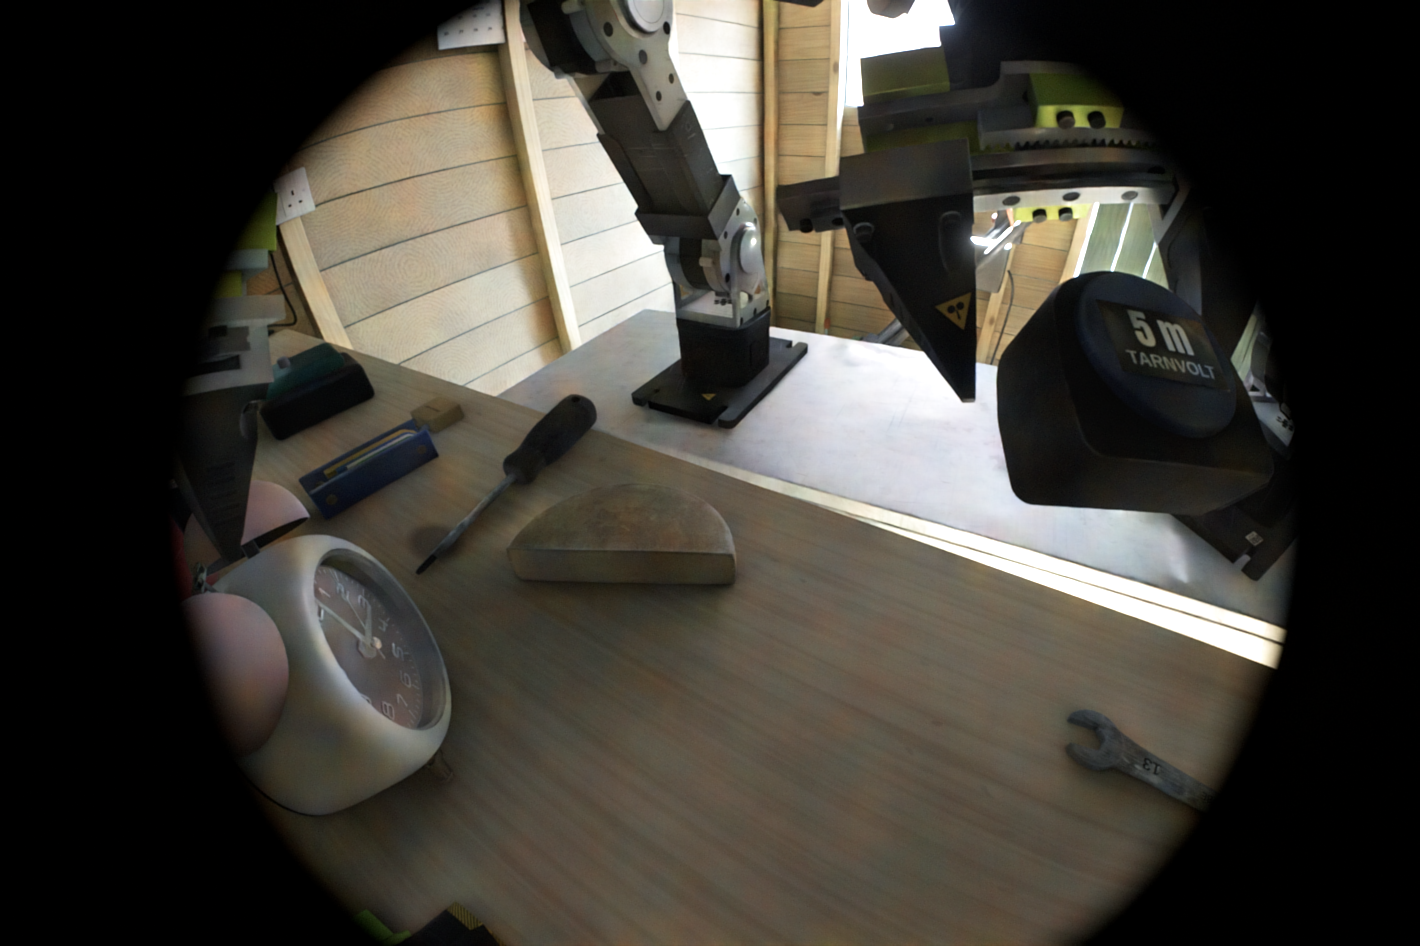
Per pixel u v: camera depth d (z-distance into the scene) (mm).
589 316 1485
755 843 194
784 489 430
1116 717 224
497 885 181
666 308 1789
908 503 396
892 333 1518
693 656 264
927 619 276
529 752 225
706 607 288
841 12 1493
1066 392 111
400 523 353
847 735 228
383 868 182
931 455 444
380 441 393
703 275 456
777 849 192
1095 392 110
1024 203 154
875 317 2195
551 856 191
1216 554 338
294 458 430
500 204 1108
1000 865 181
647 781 215
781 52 1714
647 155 352
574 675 257
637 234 1536
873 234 159
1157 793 193
